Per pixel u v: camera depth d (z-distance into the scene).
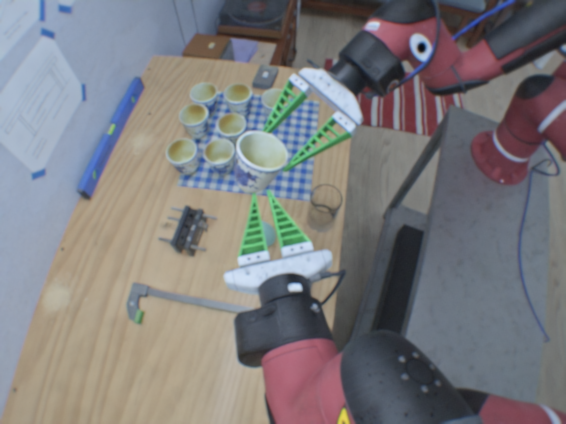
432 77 0.530
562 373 1.485
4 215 0.634
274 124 0.557
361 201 1.898
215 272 0.820
